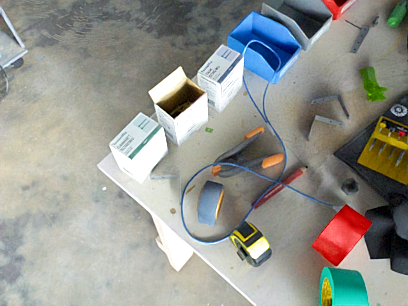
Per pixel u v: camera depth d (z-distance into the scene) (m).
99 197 1.755
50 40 2.203
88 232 1.682
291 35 1.009
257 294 0.778
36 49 2.175
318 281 0.786
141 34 2.208
